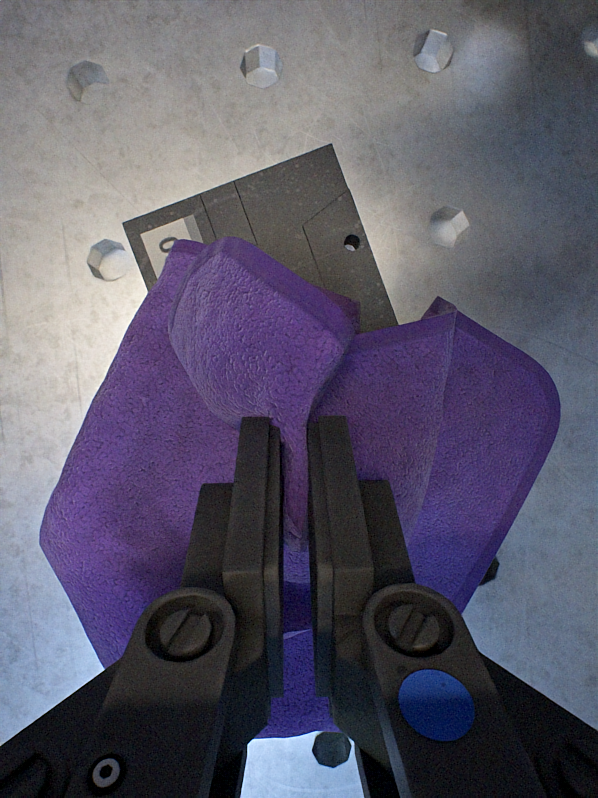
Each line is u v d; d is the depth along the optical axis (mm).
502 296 172
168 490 156
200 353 116
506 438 168
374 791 71
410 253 171
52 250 168
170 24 166
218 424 155
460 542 170
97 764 53
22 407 169
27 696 173
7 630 172
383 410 134
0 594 171
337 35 168
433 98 169
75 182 167
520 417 169
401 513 135
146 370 147
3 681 172
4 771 56
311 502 91
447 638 67
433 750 54
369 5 168
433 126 170
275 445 96
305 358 98
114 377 147
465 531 169
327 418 101
